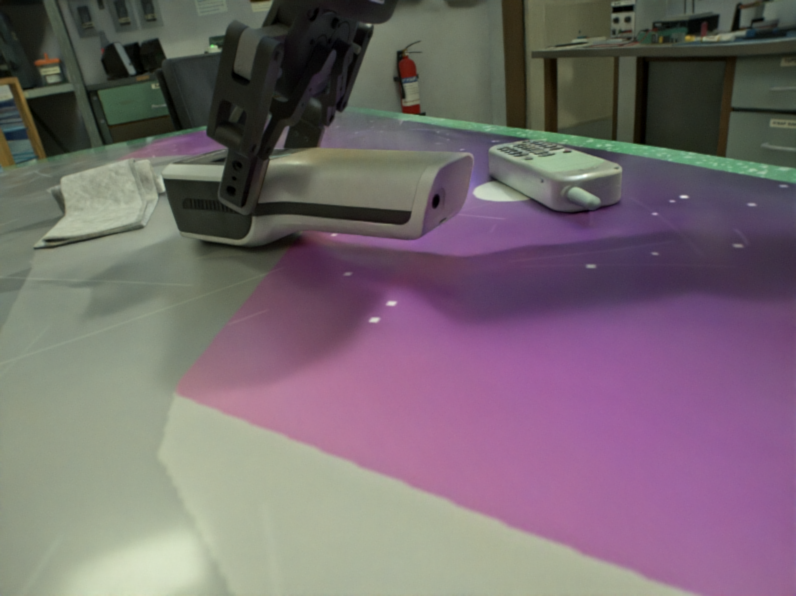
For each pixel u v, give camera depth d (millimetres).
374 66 3200
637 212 339
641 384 189
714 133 2311
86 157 923
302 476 170
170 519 161
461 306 257
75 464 189
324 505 158
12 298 349
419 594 129
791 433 158
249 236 347
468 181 299
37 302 336
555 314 239
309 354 236
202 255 375
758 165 407
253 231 342
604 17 3462
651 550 131
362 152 313
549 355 211
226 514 160
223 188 315
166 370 240
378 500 157
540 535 140
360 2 268
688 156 452
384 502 156
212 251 380
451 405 191
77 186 517
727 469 150
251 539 151
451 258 312
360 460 173
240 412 204
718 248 278
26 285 368
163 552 150
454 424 182
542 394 190
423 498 155
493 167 446
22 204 630
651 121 2577
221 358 243
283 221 335
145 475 180
